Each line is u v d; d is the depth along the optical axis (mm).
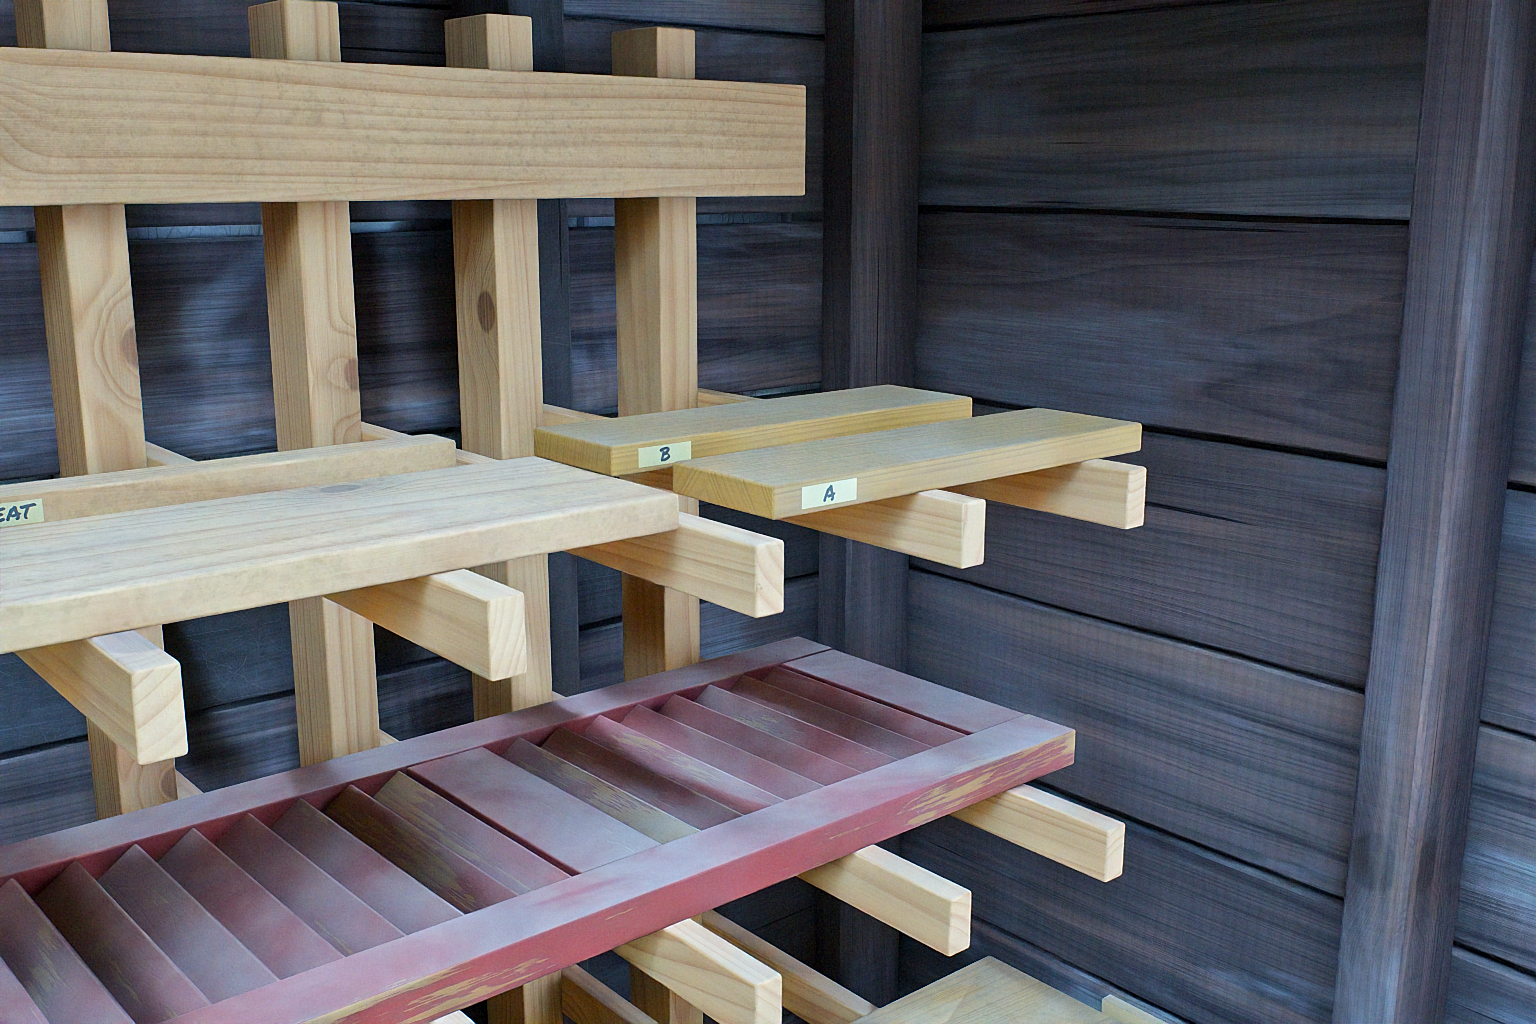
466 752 1045
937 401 1082
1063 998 1196
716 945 837
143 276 1110
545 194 1107
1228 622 1341
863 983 1704
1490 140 1017
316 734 1113
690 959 840
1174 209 1322
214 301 1147
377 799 1001
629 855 889
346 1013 725
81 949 810
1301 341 1244
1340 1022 1194
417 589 698
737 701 1158
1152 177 1334
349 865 894
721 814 956
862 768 1046
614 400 1402
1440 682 1110
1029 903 1575
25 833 1124
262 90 960
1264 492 1295
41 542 665
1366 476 1220
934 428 967
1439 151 1036
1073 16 1389
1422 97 1041
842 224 1507
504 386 1134
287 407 1068
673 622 1280
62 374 961
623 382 1270
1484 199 1026
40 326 1070
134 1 1071
